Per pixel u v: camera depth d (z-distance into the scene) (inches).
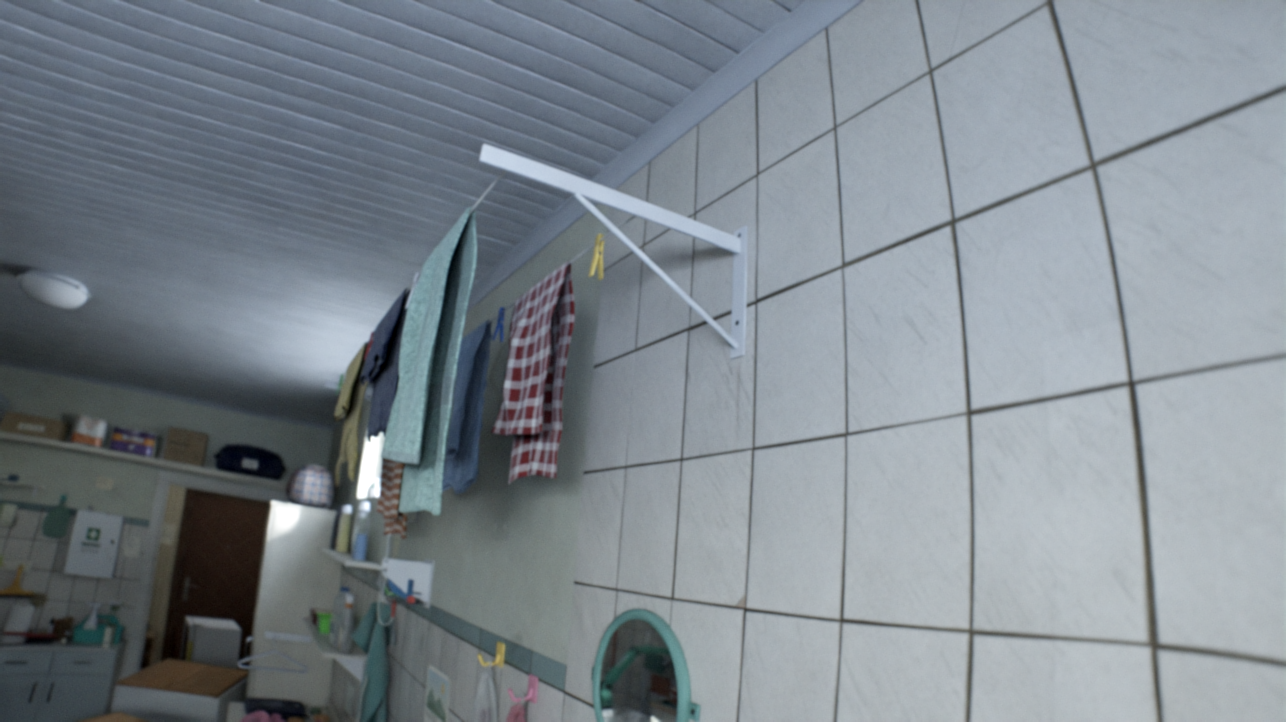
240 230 69.05
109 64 41.52
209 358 130.32
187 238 71.52
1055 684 18.11
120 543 163.64
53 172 56.86
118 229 69.56
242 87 44.61
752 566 31.68
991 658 20.24
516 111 47.68
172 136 50.93
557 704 44.98
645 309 46.21
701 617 34.00
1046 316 21.39
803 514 29.67
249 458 181.81
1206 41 17.80
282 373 137.60
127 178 57.80
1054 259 21.46
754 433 33.91
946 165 26.52
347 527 129.64
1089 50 21.18
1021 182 23.11
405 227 66.97
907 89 29.11
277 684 125.31
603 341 50.70
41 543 153.68
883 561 25.28
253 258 76.70
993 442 22.31
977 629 20.97
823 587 27.61
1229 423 15.68
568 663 44.87
